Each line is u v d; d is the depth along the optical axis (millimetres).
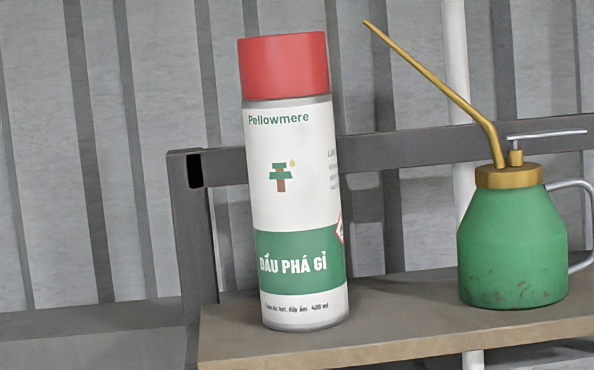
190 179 720
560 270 649
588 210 944
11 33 851
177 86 870
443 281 739
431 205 908
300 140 621
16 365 797
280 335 643
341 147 725
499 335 613
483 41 907
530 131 734
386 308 682
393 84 886
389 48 880
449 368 855
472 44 907
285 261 636
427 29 879
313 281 637
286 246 634
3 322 854
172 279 898
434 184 905
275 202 631
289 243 633
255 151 633
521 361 852
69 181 876
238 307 721
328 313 645
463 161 734
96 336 798
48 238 884
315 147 626
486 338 613
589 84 922
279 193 628
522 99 897
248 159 645
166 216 888
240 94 898
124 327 810
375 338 617
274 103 617
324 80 632
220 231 901
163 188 884
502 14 891
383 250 935
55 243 885
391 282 880
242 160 721
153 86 868
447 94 654
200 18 869
